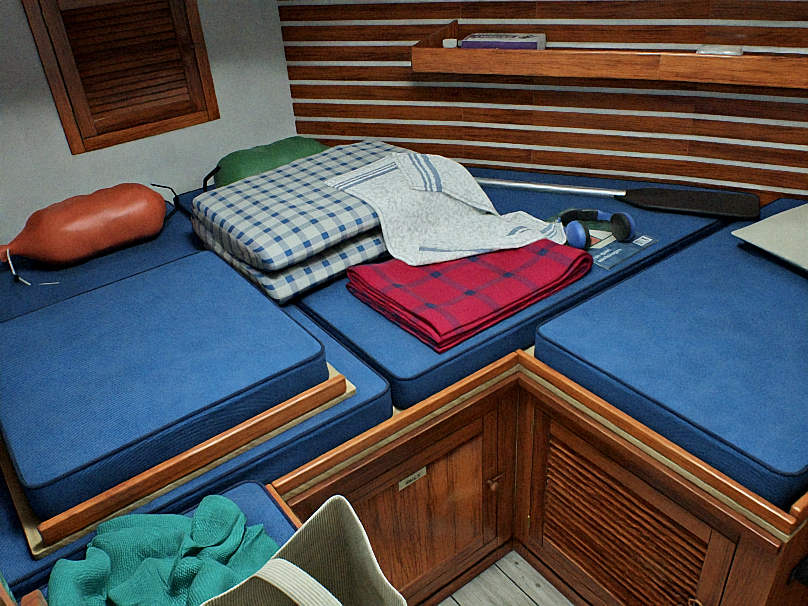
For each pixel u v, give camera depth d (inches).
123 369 49.25
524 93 84.25
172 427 44.96
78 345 52.11
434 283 63.02
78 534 42.05
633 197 77.01
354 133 94.96
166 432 44.77
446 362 55.31
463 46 78.92
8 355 51.97
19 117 76.50
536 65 75.51
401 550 60.33
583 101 81.98
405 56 87.16
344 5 86.22
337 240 64.12
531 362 58.01
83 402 46.53
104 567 37.75
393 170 72.13
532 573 69.71
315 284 64.43
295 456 49.39
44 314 56.68
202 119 88.43
